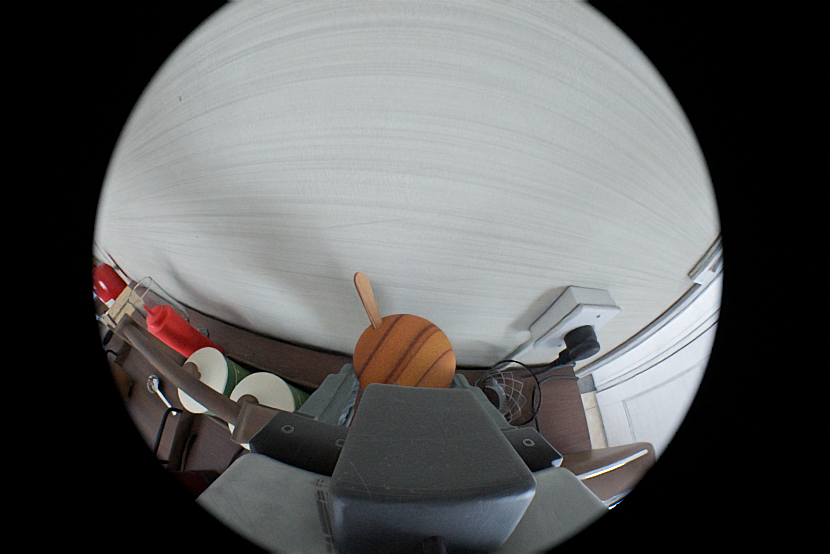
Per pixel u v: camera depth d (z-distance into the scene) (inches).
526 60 2.23
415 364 4.63
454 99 3.03
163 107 2.32
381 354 4.78
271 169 4.25
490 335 9.57
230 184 4.51
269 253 6.56
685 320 16.41
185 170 4.00
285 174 4.36
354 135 3.69
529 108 2.88
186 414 6.43
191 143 3.40
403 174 4.28
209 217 5.44
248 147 3.77
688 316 15.84
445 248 5.73
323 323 10.20
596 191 3.75
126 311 9.82
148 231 6.25
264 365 11.30
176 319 7.11
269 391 6.42
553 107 2.73
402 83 2.90
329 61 2.56
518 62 2.30
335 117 3.41
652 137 2.24
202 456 5.47
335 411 2.77
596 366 14.01
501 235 5.19
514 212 4.64
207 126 3.16
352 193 4.71
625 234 4.39
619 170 3.17
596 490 2.86
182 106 2.54
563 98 2.54
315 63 2.57
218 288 9.33
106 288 9.68
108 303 10.10
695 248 3.74
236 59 2.16
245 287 8.64
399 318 5.87
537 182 3.97
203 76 2.18
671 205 3.15
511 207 4.55
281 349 12.43
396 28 2.14
